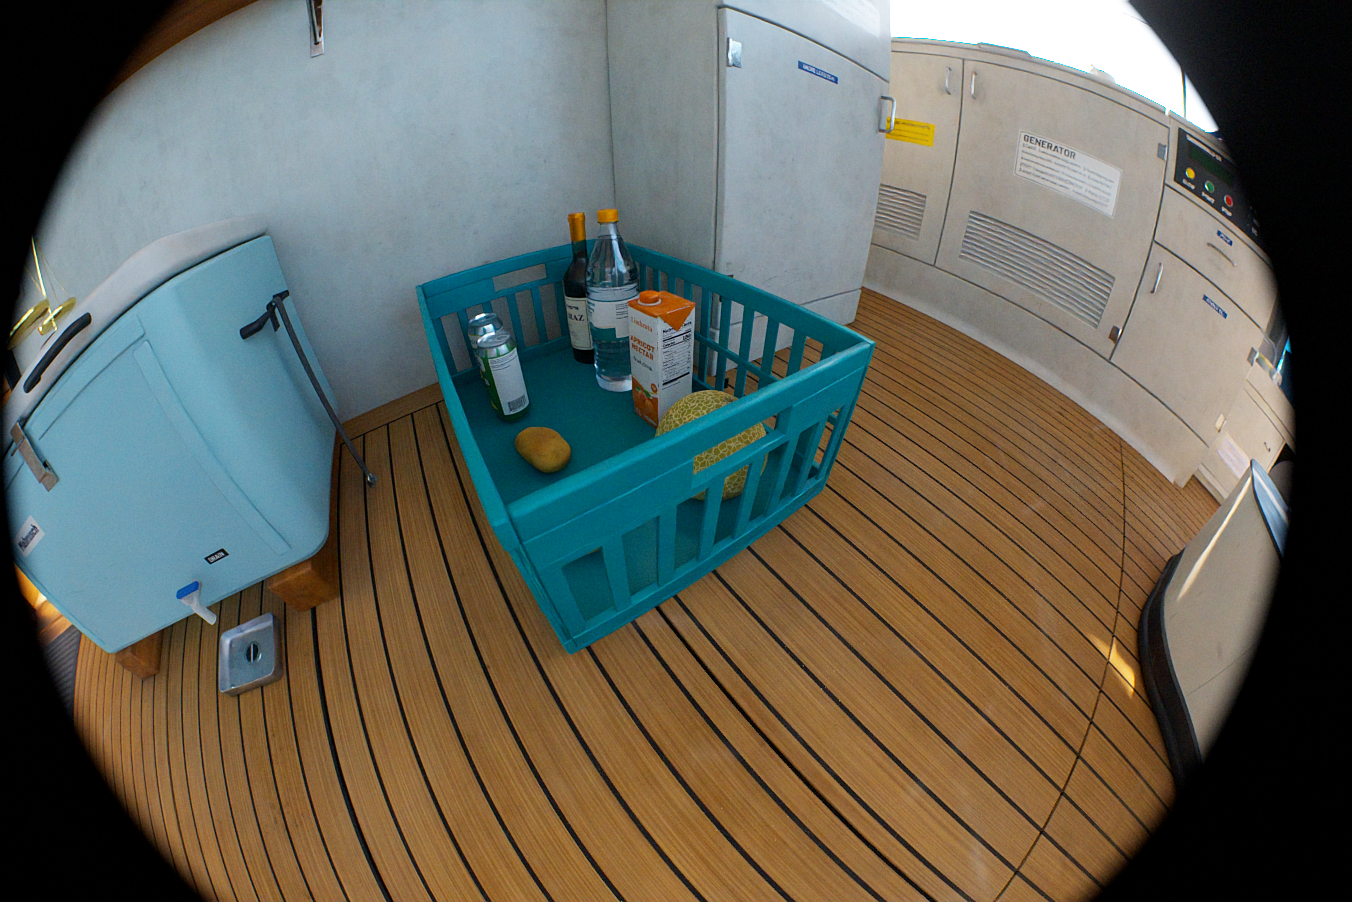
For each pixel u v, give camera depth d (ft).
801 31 1.267
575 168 2.242
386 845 0.560
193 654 0.824
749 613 1.280
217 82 0.552
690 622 1.268
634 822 0.747
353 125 1.307
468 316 2.441
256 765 0.593
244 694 0.803
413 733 0.901
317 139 1.222
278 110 0.954
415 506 1.683
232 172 0.972
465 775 0.821
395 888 0.440
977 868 0.366
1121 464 1.589
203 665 0.809
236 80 0.640
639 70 1.675
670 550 1.125
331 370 2.020
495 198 2.084
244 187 1.078
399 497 1.726
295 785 0.608
